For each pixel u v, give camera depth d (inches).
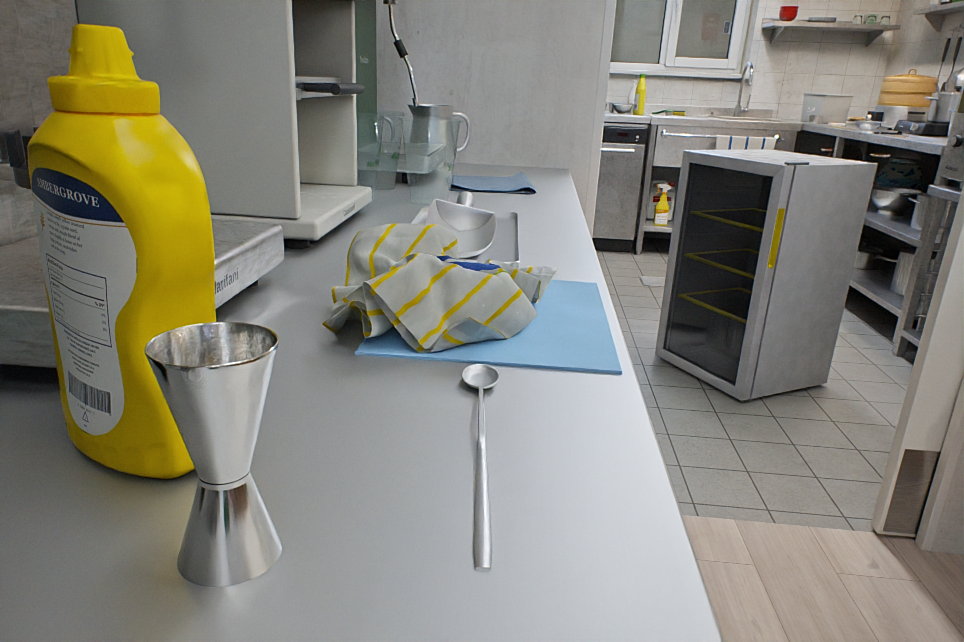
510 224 35.70
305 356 18.31
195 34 26.29
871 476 83.45
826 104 171.75
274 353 9.66
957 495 68.12
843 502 77.84
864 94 191.43
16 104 18.84
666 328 113.29
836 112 172.80
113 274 11.36
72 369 12.73
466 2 57.38
